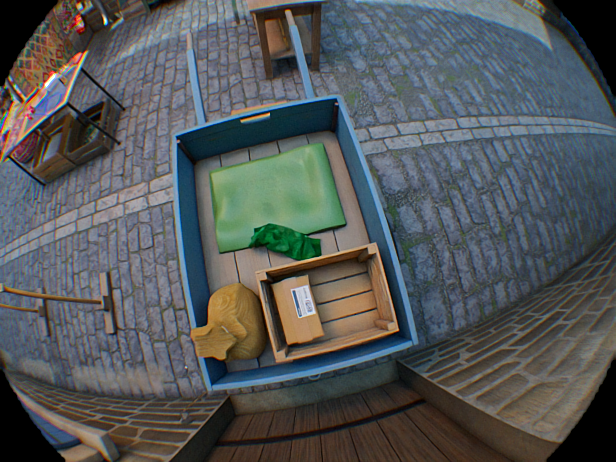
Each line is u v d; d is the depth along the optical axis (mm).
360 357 799
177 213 930
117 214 1674
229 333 790
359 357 800
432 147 1783
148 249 1611
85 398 1159
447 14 2329
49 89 1127
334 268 1062
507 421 420
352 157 1067
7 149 1049
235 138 1127
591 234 1595
